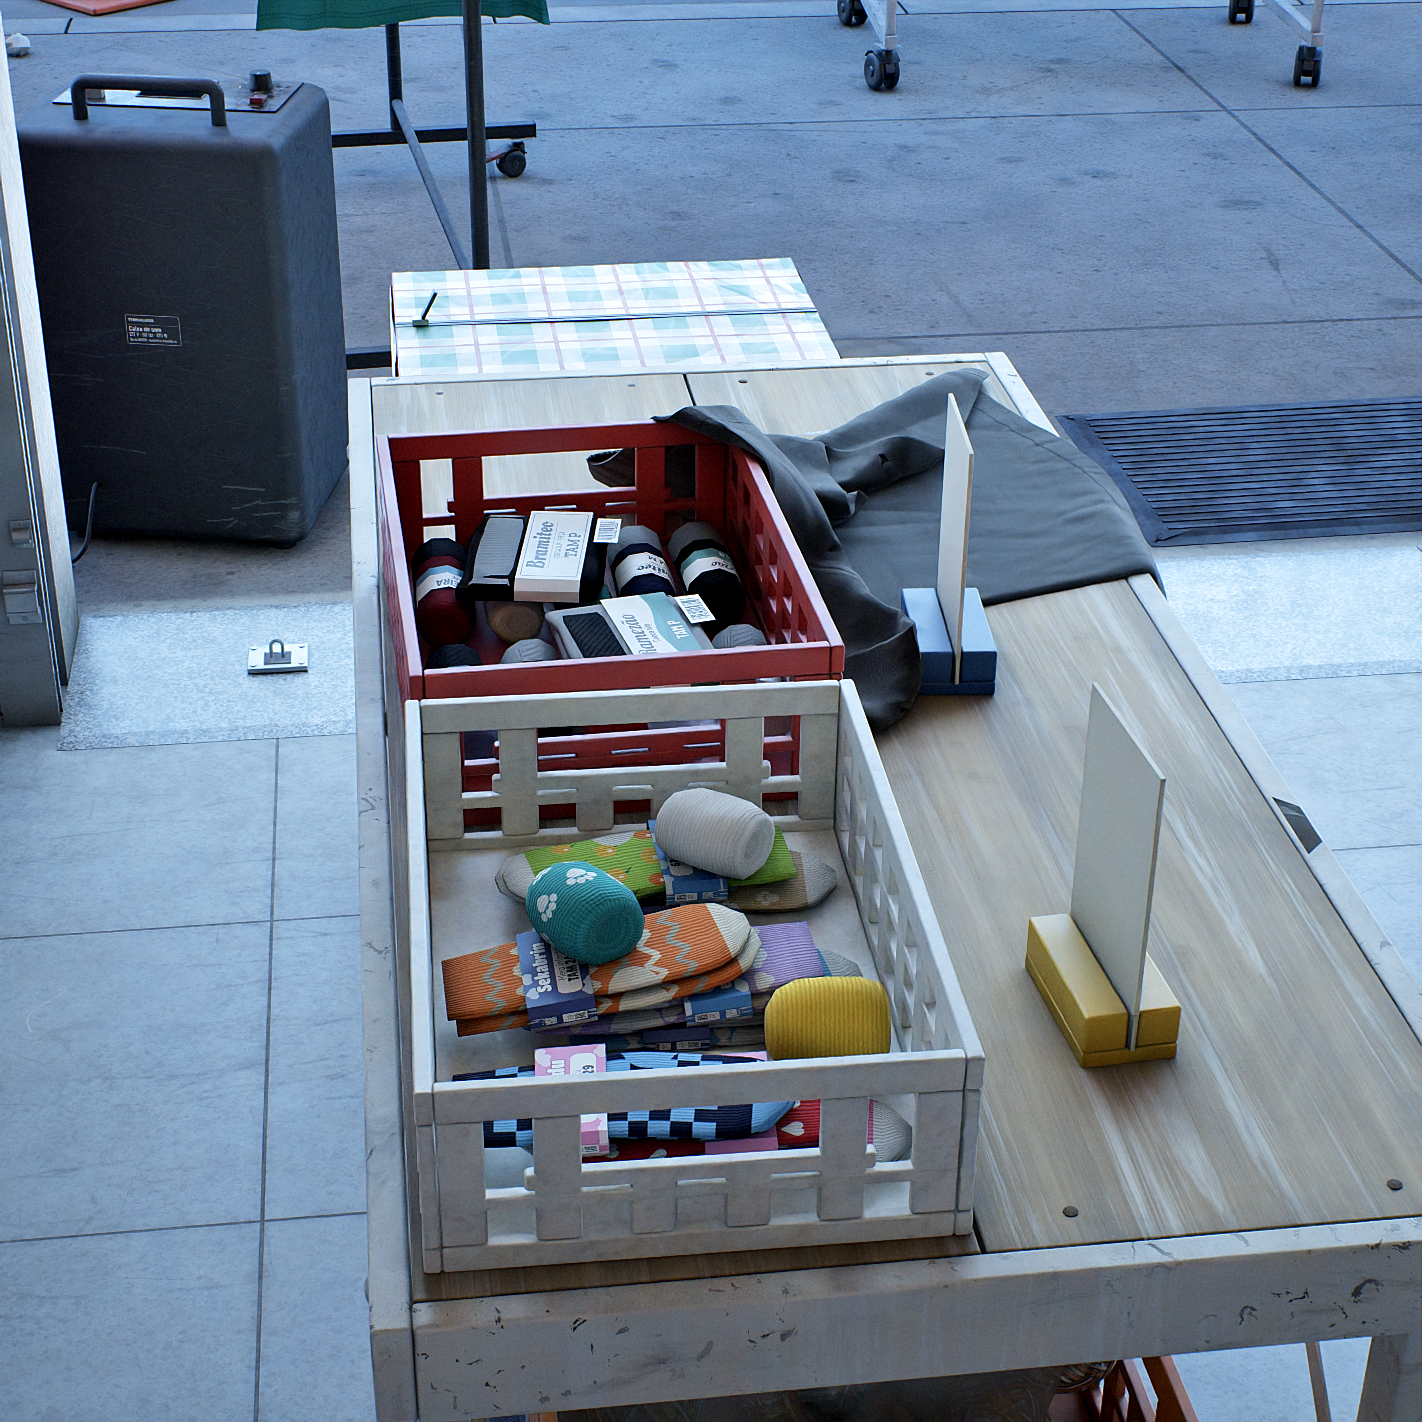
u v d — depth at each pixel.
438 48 5.414
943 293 4.078
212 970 2.392
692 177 4.617
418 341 2.351
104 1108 2.207
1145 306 4.033
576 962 1.352
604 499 1.880
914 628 1.700
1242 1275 1.228
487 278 2.508
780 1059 1.314
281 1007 2.341
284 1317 1.978
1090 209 4.473
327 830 2.616
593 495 1.877
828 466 2.016
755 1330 1.202
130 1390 1.907
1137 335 3.917
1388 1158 1.291
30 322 2.748
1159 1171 1.281
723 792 1.529
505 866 1.470
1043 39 5.535
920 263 4.207
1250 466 3.450
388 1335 1.172
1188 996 1.415
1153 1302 1.229
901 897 1.339
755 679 1.551
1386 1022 1.395
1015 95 5.130
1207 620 3.051
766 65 5.318
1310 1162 1.288
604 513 1.886
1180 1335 1.242
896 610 1.782
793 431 2.130
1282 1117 1.320
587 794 1.518
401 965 1.433
